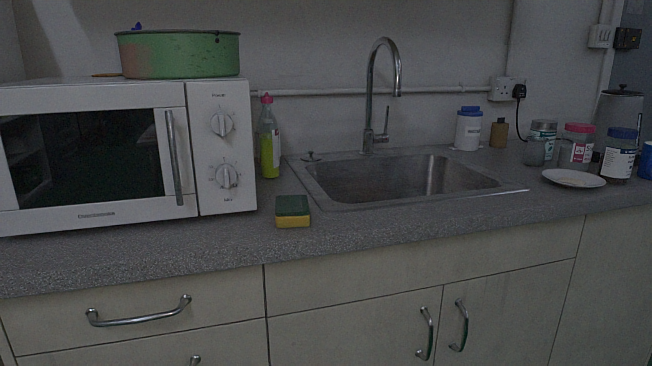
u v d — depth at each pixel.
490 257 0.882
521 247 0.903
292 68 1.165
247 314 0.740
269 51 1.131
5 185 0.618
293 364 0.811
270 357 0.789
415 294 0.849
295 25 1.129
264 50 1.126
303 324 0.786
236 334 0.747
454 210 0.802
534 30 1.370
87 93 0.614
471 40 1.309
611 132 0.949
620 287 1.082
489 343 0.980
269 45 1.125
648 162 0.962
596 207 0.881
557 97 1.495
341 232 0.703
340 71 1.211
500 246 0.881
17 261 0.591
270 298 0.743
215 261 0.643
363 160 1.194
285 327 0.775
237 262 0.655
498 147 1.341
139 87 0.634
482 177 1.051
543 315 1.011
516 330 0.996
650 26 1.531
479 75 1.361
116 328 0.670
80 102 0.615
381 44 1.054
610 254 1.018
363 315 0.825
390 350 0.882
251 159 0.729
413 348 0.902
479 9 1.282
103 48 1.002
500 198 0.869
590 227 0.957
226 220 0.752
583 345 1.118
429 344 0.850
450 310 0.898
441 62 1.302
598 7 1.422
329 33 1.165
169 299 0.683
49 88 0.595
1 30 0.809
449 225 0.765
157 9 1.012
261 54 1.127
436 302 0.876
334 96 1.231
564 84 1.486
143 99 0.642
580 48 1.455
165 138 0.672
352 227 0.723
